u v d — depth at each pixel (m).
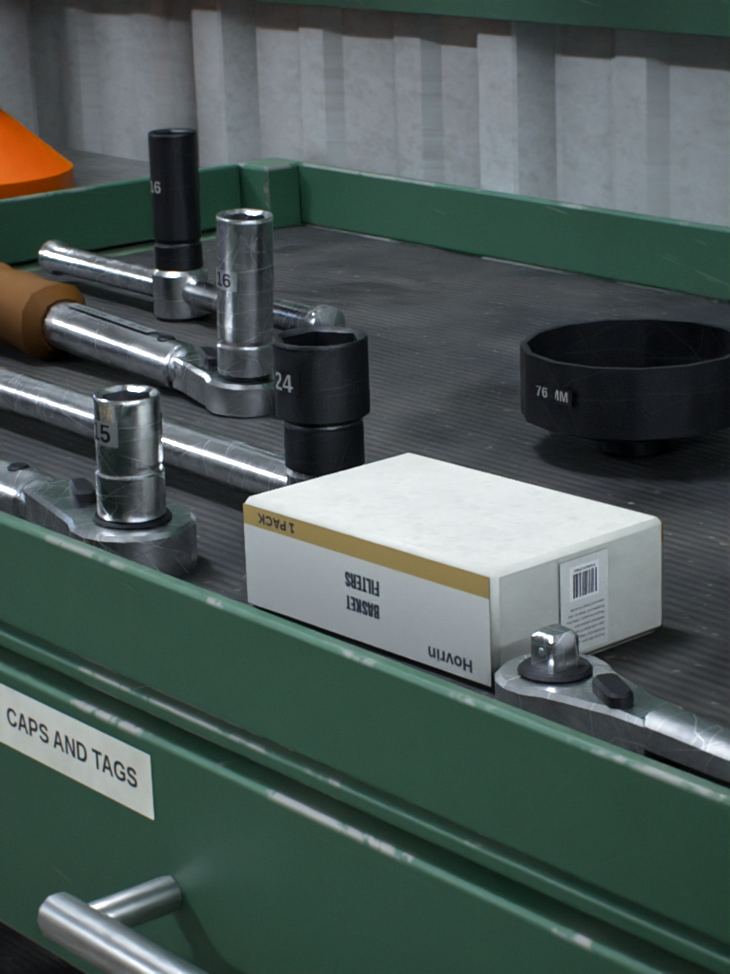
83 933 0.676
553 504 0.736
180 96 1.592
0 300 1.100
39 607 0.736
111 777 0.721
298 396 0.809
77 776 0.736
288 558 0.743
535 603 0.689
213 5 1.510
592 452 0.922
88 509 0.813
